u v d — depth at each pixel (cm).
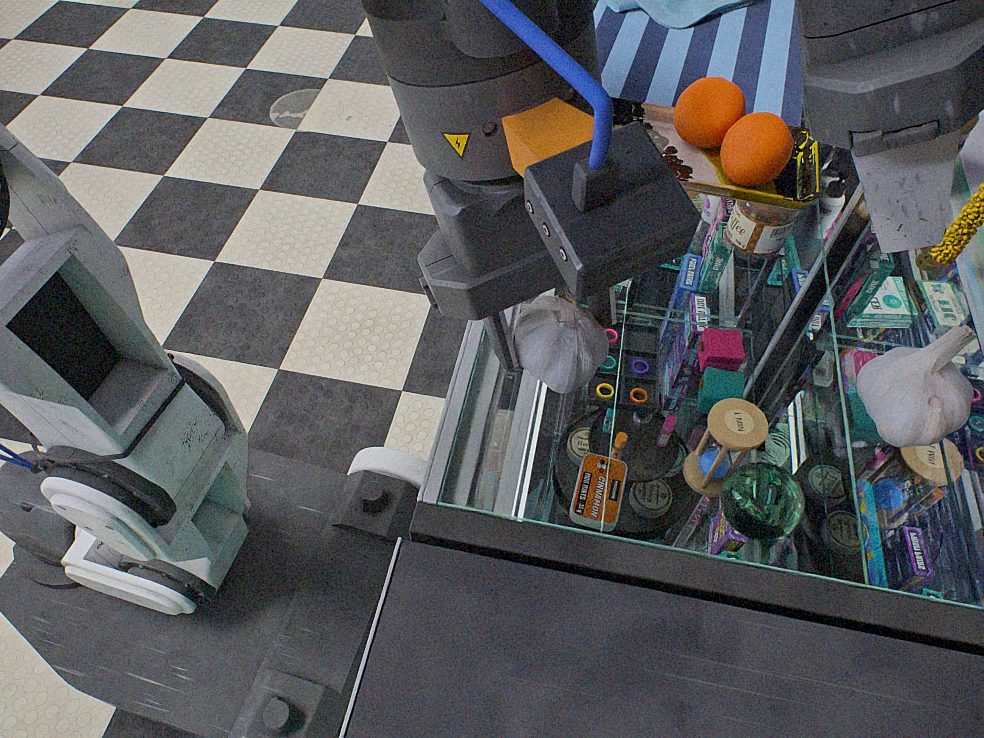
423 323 167.9
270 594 111.1
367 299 172.4
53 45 243.4
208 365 159.6
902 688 31.3
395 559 34.6
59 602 110.0
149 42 245.2
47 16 255.6
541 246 32.7
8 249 181.8
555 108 25.1
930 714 30.6
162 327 166.3
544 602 33.4
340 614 107.1
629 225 20.7
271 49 243.2
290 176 201.1
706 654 32.1
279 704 94.1
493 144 26.7
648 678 31.4
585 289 21.7
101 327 66.0
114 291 61.0
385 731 30.0
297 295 173.0
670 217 20.6
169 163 204.2
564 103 25.2
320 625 106.1
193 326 166.6
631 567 34.5
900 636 33.5
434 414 152.1
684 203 20.8
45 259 55.8
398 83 26.7
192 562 91.6
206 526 96.9
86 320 64.4
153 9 259.5
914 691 31.2
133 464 66.8
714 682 31.3
